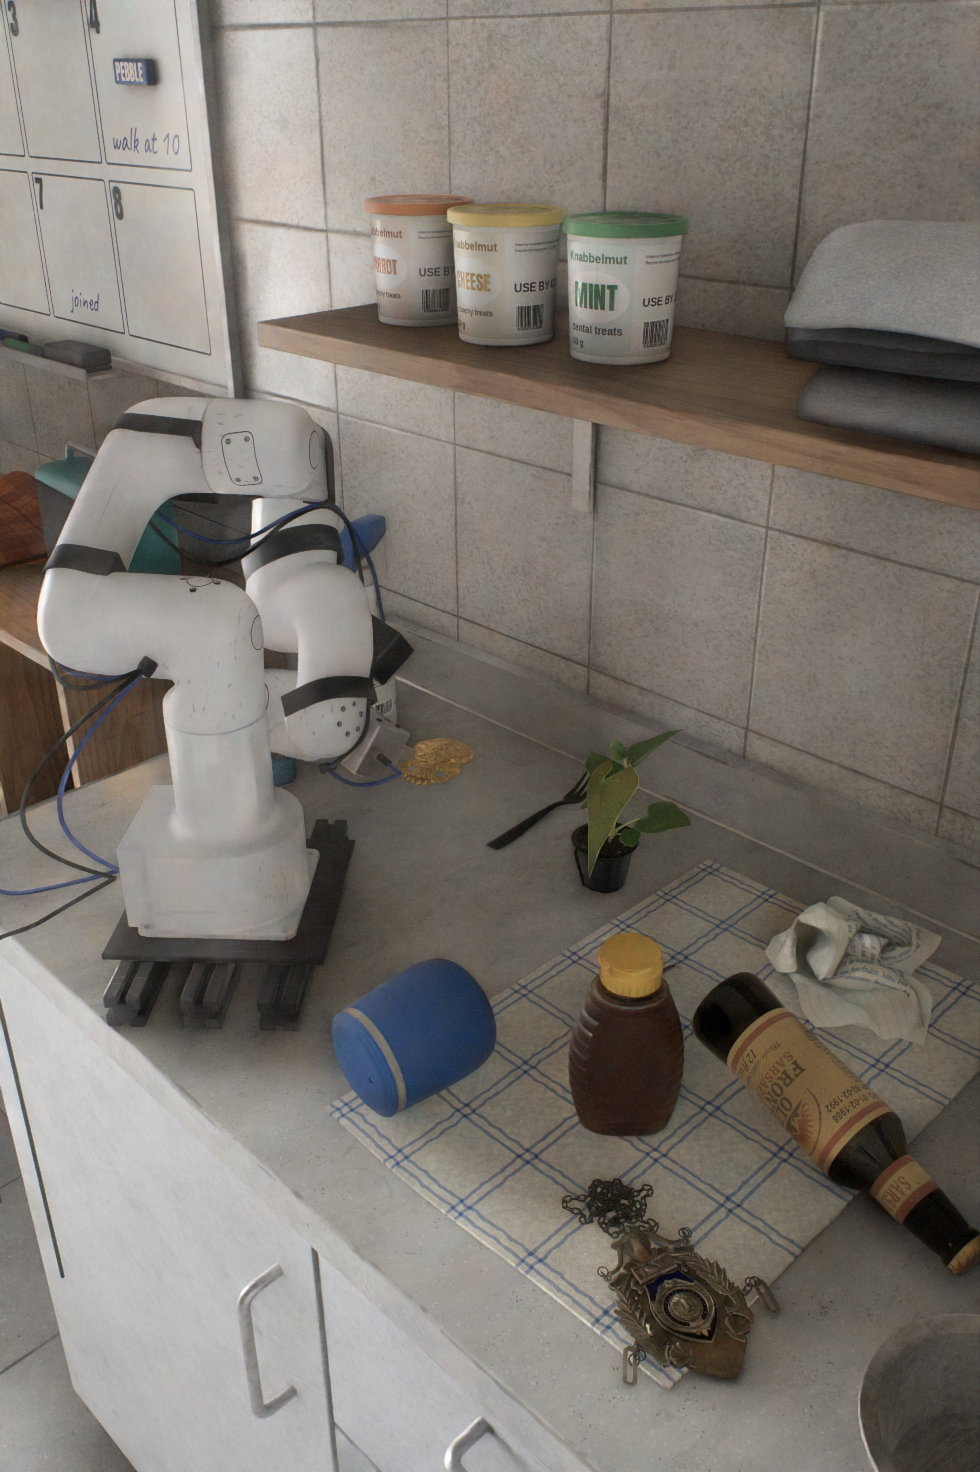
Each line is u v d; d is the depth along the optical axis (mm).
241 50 1410
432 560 1468
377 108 1292
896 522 1033
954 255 712
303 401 1541
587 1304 766
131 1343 1327
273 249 1486
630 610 1273
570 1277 783
